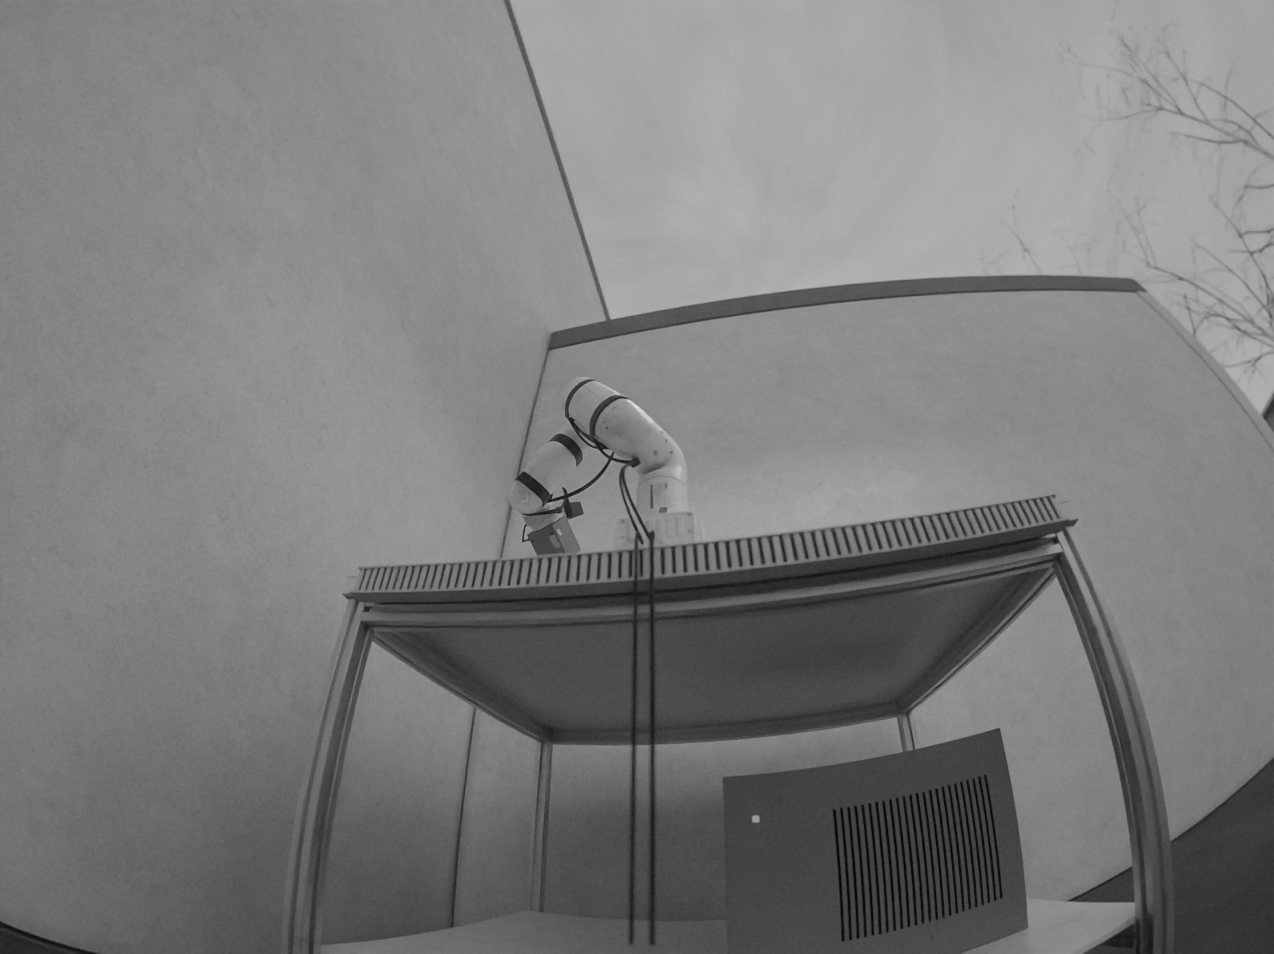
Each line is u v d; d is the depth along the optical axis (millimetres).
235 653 708
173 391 634
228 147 684
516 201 2616
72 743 310
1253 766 496
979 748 514
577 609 571
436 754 1274
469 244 1972
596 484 2103
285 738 769
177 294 626
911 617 676
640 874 1096
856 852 474
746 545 539
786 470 1917
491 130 2275
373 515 1227
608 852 1156
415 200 1530
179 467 644
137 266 520
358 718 1006
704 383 2381
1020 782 957
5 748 181
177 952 287
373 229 1287
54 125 230
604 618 563
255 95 717
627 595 571
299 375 989
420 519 1450
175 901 353
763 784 566
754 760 1253
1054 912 320
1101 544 1308
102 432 477
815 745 1236
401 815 1040
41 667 298
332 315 1112
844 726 1140
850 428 1980
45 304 335
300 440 983
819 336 2439
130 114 394
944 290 2499
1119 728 329
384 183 1331
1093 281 2304
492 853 1196
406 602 620
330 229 1087
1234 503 1102
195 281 668
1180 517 1213
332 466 1087
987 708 1137
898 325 2370
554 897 1081
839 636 718
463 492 1744
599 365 2689
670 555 550
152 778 437
